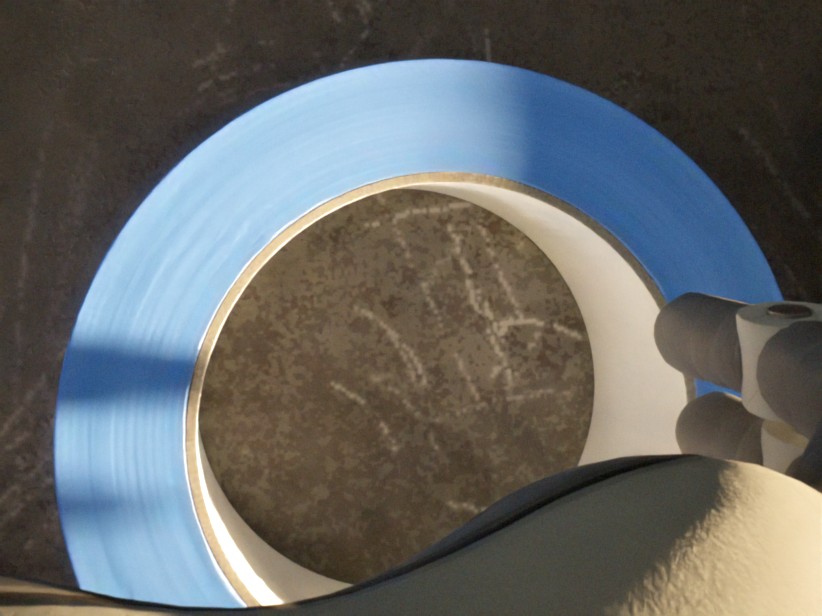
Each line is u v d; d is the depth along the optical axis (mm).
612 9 205
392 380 191
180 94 191
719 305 127
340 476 187
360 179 155
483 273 195
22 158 185
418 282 193
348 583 185
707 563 54
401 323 192
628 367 180
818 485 75
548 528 57
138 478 146
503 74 160
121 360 147
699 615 51
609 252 163
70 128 187
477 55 200
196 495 147
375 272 192
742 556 55
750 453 128
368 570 186
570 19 204
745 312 122
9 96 186
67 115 187
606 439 187
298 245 191
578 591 52
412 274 193
